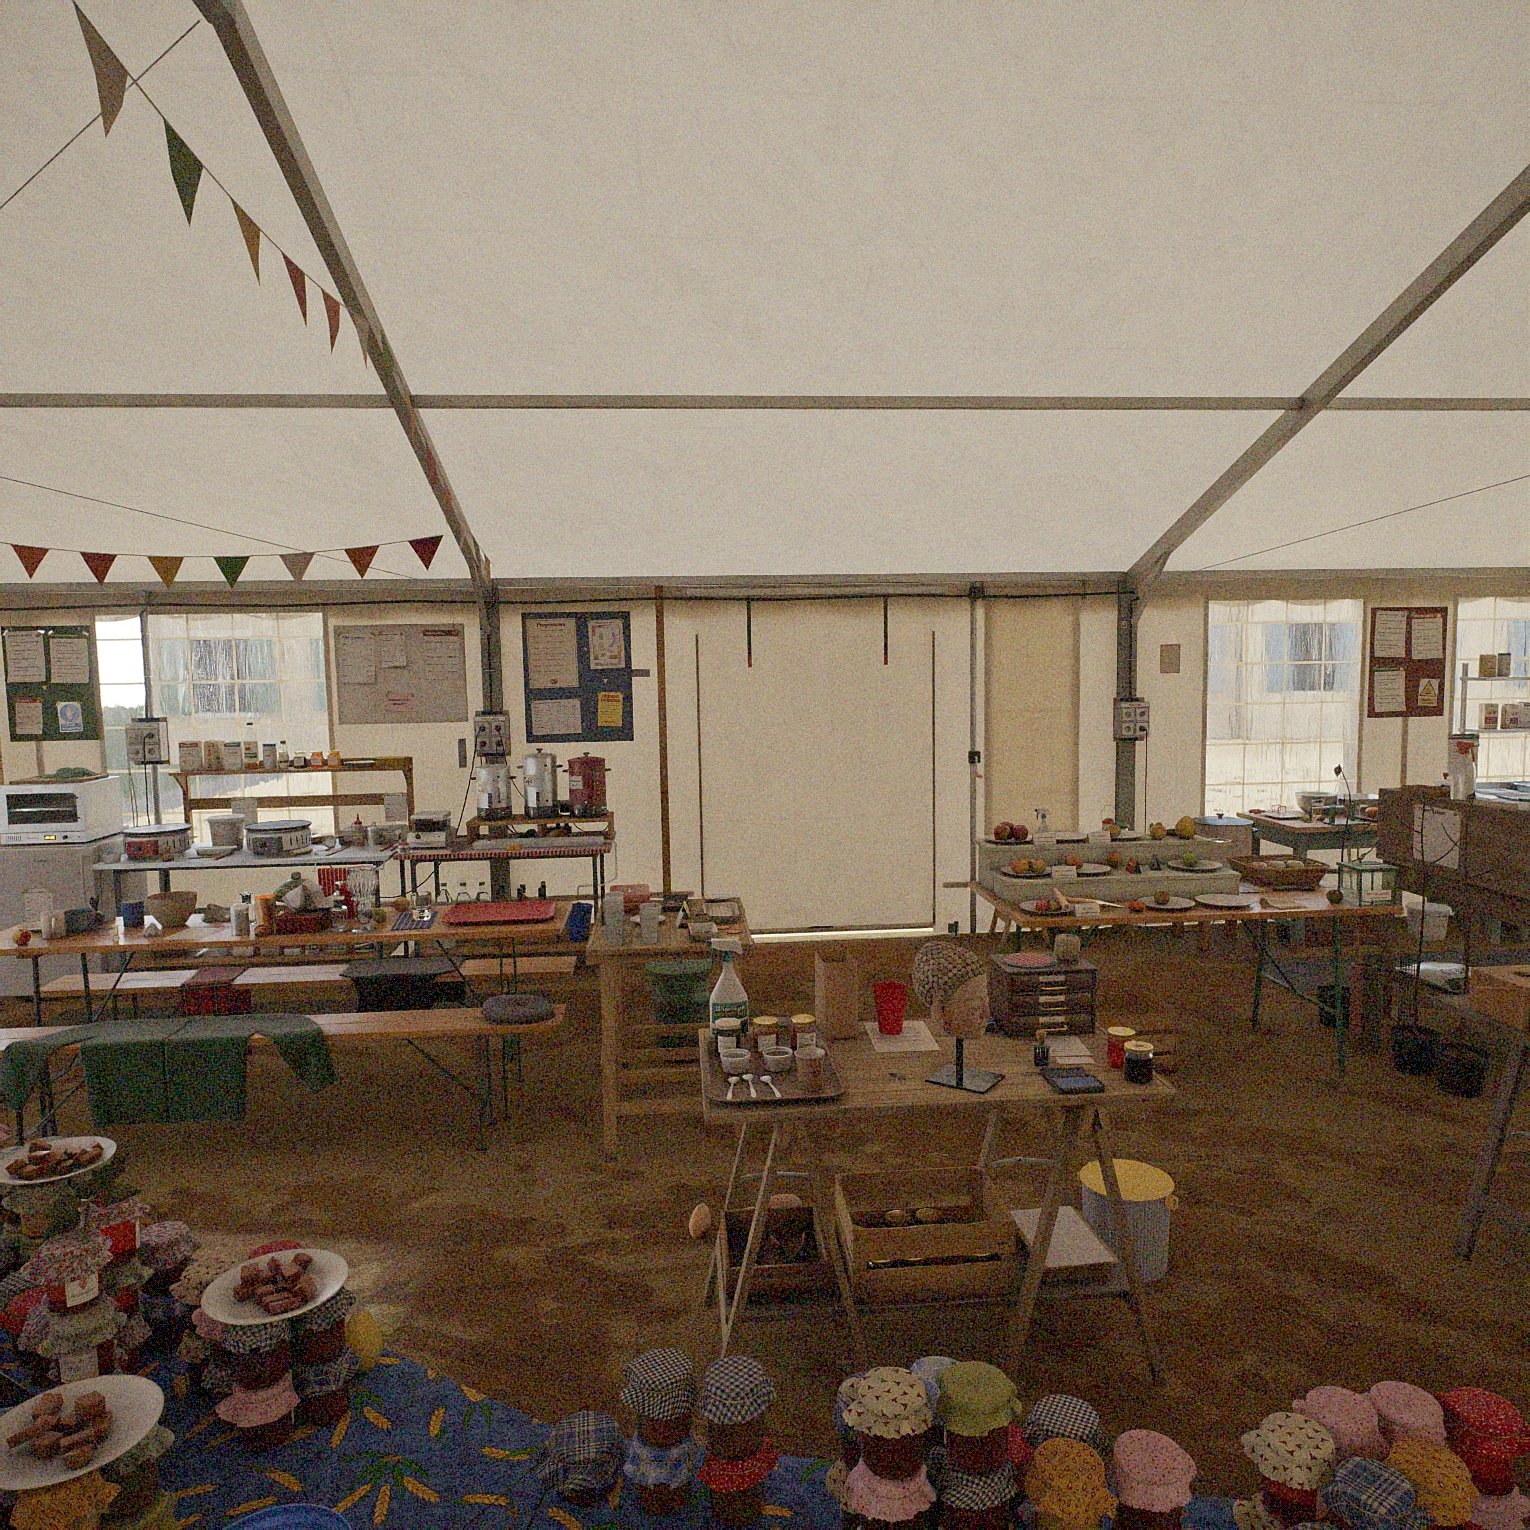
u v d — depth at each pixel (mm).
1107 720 7178
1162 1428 2556
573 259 3950
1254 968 6297
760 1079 2692
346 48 3082
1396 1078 4633
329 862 6078
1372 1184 3712
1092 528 6404
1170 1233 3420
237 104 3255
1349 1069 4743
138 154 3410
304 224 3748
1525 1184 3694
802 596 6934
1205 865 4803
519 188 3610
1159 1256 3164
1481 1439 1197
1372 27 3157
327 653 6723
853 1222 2979
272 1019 4142
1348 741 7347
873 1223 2984
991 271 4104
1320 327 4577
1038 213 3807
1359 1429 1198
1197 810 7295
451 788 6862
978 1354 2840
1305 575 7146
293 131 3286
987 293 4229
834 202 3719
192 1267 1560
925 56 3175
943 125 3412
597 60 3146
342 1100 4594
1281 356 4774
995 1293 2717
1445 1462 1142
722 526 6130
